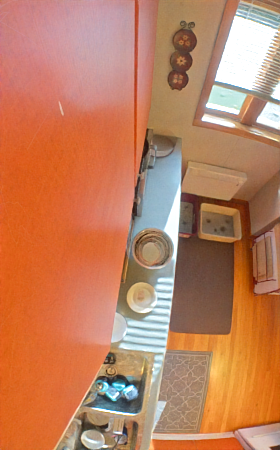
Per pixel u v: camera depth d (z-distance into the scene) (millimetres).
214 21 621
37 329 104
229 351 1665
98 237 247
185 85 1003
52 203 111
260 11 525
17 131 65
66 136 111
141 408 838
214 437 1294
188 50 784
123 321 976
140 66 345
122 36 168
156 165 1360
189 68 888
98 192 215
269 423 1345
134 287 1056
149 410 831
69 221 143
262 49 701
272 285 1491
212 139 1421
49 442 109
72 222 150
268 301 1837
